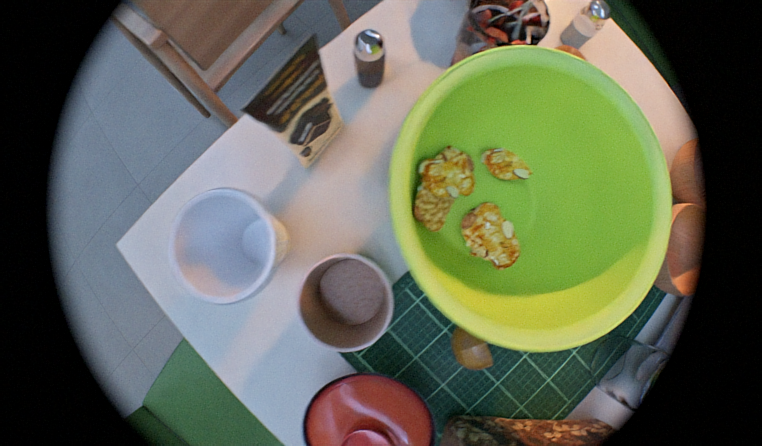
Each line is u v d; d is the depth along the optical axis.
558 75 0.226
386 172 0.366
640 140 0.215
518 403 0.337
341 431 0.269
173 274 0.355
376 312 0.340
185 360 0.610
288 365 0.345
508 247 0.326
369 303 0.341
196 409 0.600
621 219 0.246
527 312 0.247
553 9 0.389
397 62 0.379
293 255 0.357
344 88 0.376
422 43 0.382
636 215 0.229
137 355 1.051
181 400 0.601
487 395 0.339
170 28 0.383
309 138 0.287
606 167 0.261
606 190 0.267
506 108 0.294
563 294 0.257
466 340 0.299
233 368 0.344
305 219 0.361
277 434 0.337
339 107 0.374
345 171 0.366
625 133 0.225
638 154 0.221
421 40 0.383
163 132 1.133
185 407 0.600
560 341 0.196
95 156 1.126
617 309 0.199
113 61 1.168
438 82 0.212
